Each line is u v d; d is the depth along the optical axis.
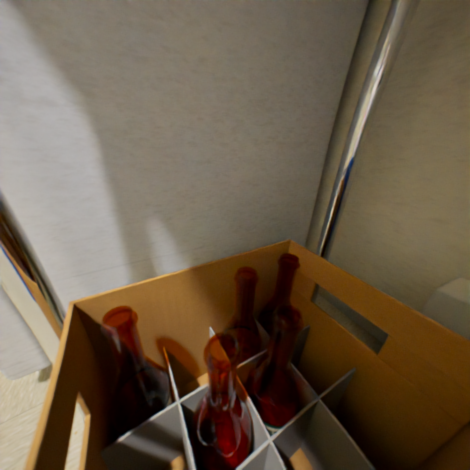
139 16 0.209
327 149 0.407
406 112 0.321
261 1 0.251
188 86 0.250
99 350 0.224
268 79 0.292
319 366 0.308
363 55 0.358
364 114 0.288
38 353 0.307
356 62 0.367
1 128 0.198
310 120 0.356
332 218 0.362
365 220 0.401
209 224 0.350
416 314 0.186
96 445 0.180
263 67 0.282
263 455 0.199
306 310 0.307
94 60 0.206
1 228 0.156
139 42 0.215
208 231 0.355
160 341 0.264
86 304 0.195
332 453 0.224
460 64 0.276
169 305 0.245
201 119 0.272
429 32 0.294
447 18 0.281
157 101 0.241
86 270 0.286
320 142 0.389
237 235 0.390
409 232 0.344
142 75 0.226
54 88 0.202
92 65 0.207
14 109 0.197
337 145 0.420
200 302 0.269
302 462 0.265
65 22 0.191
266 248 0.288
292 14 0.273
